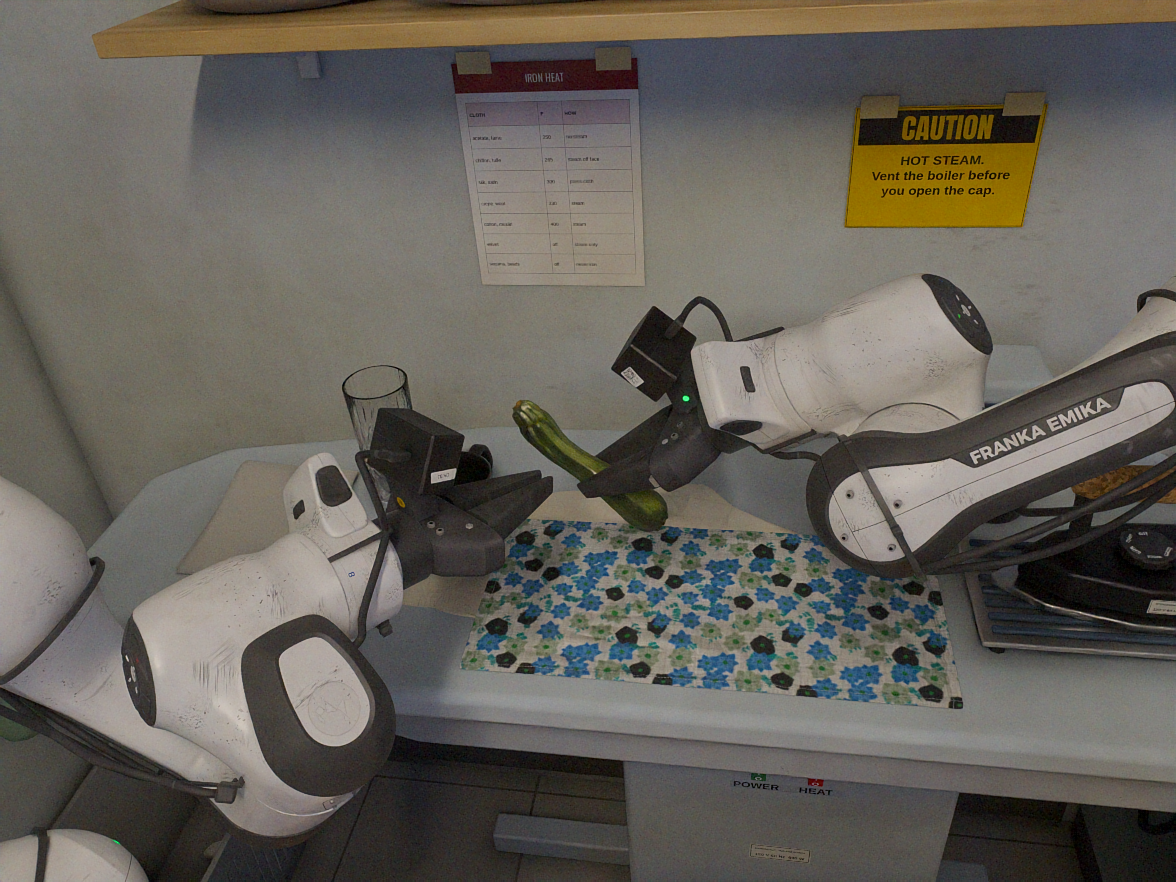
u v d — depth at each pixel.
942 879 1.559
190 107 1.160
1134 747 0.774
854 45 1.001
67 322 1.385
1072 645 0.832
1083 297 1.121
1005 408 0.560
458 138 1.129
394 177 1.171
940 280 0.654
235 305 1.320
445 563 0.705
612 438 1.188
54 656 0.583
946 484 0.576
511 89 1.083
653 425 0.828
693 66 1.039
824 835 1.054
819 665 0.864
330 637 0.596
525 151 1.123
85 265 1.321
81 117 1.191
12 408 1.385
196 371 1.400
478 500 0.774
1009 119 1.017
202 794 0.584
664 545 1.013
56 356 1.426
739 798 1.039
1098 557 0.850
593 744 0.900
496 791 1.809
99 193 1.251
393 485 0.698
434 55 1.077
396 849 1.723
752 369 0.702
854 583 0.948
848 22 0.772
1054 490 0.557
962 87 1.008
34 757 1.454
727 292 1.190
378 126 1.136
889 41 0.994
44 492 1.455
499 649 0.907
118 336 1.385
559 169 1.129
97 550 1.072
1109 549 0.858
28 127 1.211
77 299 1.358
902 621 0.902
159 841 1.708
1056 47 0.972
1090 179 1.042
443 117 1.117
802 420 0.698
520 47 1.057
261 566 0.617
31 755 1.448
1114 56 0.969
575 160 1.120
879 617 0.908
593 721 0.851
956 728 0.800
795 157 1.079
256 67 1.118
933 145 1.045
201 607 0.582
